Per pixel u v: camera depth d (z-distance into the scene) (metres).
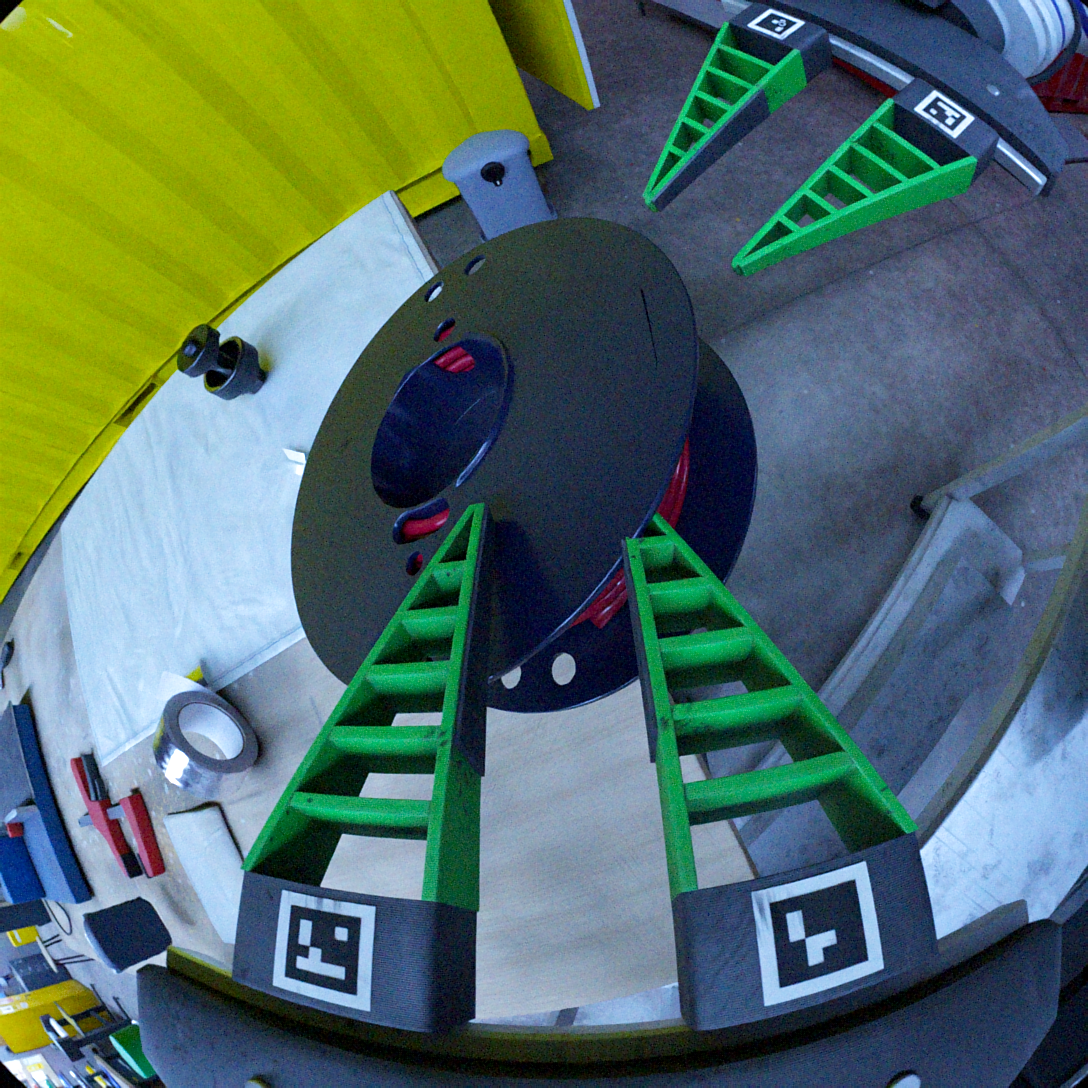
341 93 0.890
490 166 1.056
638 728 0.308
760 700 0.077
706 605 0.104
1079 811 0.253
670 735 0.076
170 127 0.719
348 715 0.090
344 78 0.854
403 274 0.409
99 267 0.981
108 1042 1.297
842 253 1.177
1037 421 0.958
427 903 0.059
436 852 0.066
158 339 1.404
